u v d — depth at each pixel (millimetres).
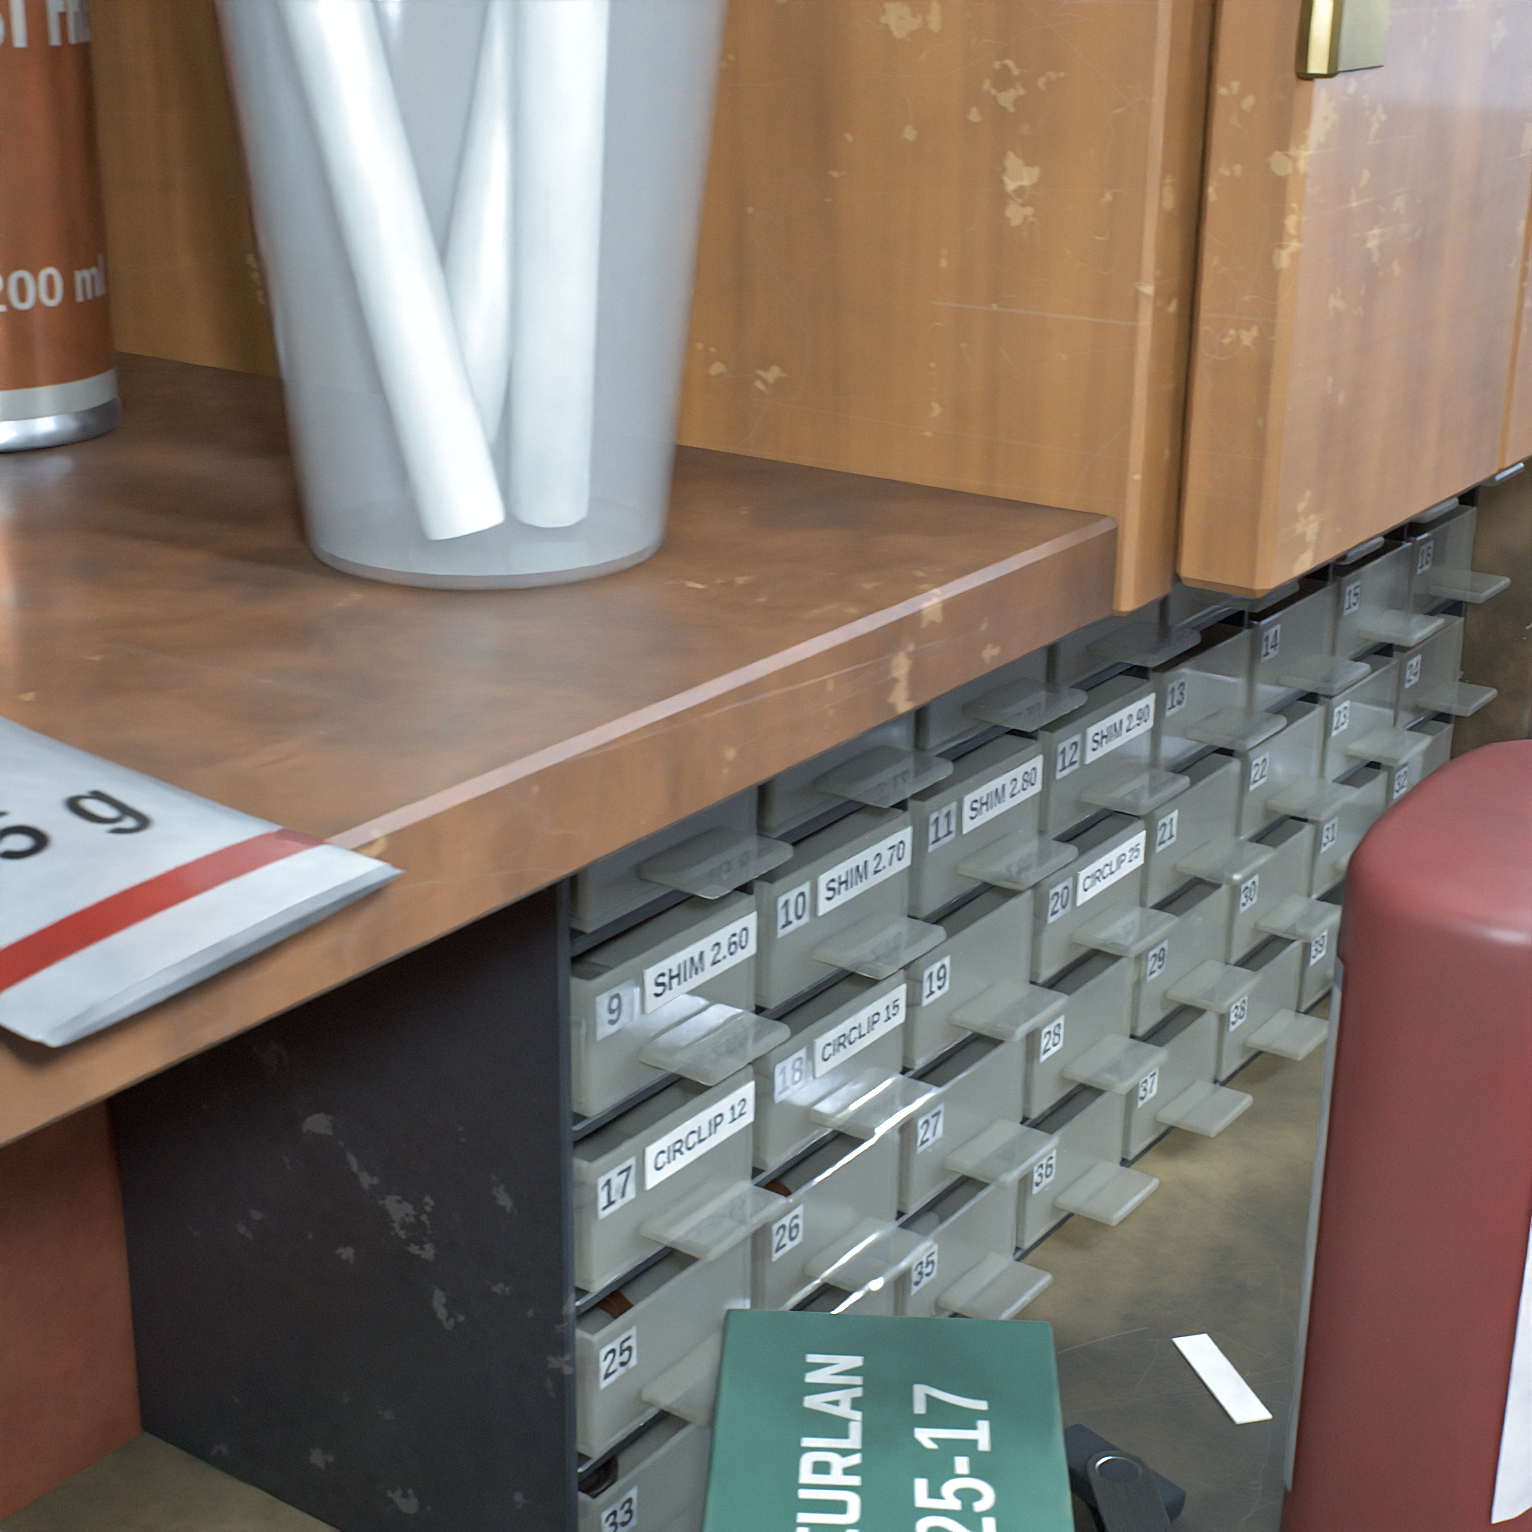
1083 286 409
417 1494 627
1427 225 444
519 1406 595
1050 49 401
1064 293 412
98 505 414
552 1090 559
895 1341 558
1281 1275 777
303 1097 610
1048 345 416
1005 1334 561
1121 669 753
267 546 390
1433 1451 504
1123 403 411
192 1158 643
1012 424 424
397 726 309
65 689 321
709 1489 507
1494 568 1028
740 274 448
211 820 265
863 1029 660
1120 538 418
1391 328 440
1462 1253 488
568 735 306
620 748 311
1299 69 385
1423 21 423
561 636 346
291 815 279
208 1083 631
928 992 687
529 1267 579
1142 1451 689
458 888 291
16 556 383
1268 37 391
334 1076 601
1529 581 1021
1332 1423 516
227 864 256
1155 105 394
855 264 433
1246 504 415
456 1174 585
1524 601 1025
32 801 257
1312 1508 526
